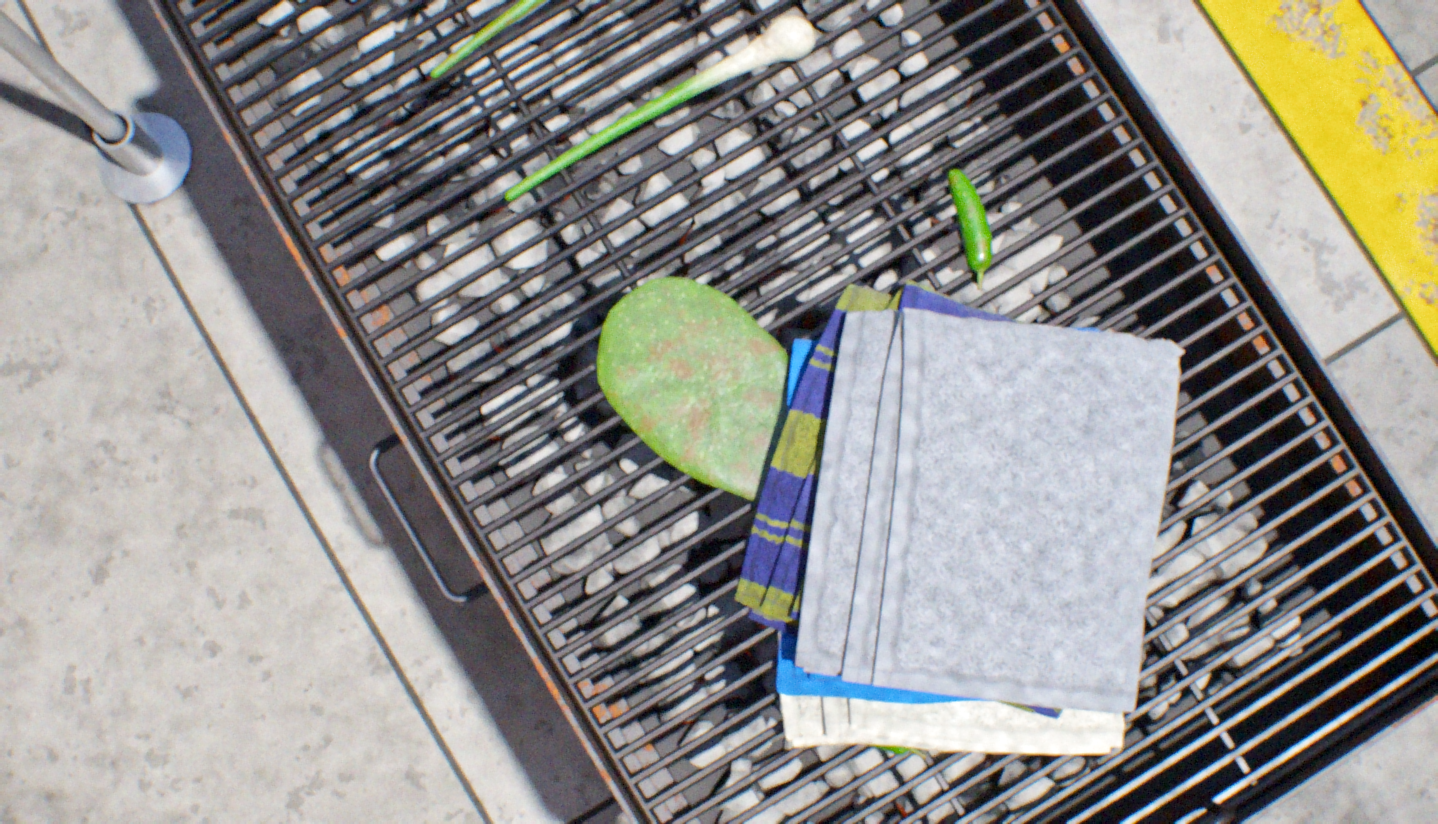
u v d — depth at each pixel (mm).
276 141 1237
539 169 1351
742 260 1337
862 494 1144
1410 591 1249
